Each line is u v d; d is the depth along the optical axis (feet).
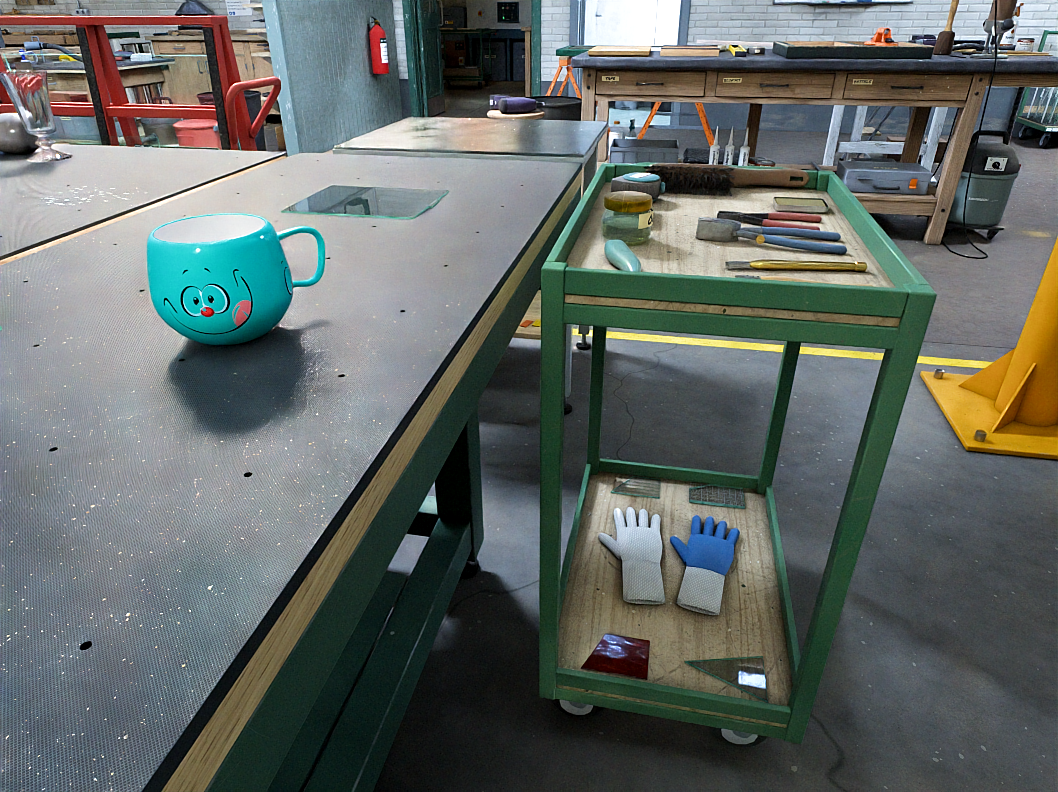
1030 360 6.645
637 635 4.004
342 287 2.619
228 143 7.416
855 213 3.361
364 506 1.592
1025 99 21.155
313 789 3.160
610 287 2.579
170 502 1.486
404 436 1.807
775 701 3.620
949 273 10.881
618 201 3.068
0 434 1.727
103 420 1.783
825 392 7.567
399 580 4.308
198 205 3.721
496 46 38.659
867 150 16.718
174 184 4.170
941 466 6.346
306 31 18.663
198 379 1.978
